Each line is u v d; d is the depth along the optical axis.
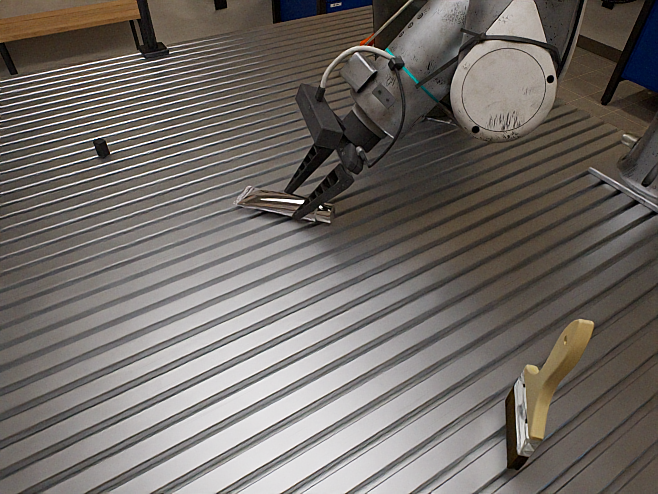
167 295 0.607
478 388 0.521
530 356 0.552
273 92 1.019
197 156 0.836
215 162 0.823
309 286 0.623
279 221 0.720
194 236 0.690
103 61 1.120
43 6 2.482
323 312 0.592
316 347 0.564
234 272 0.642
